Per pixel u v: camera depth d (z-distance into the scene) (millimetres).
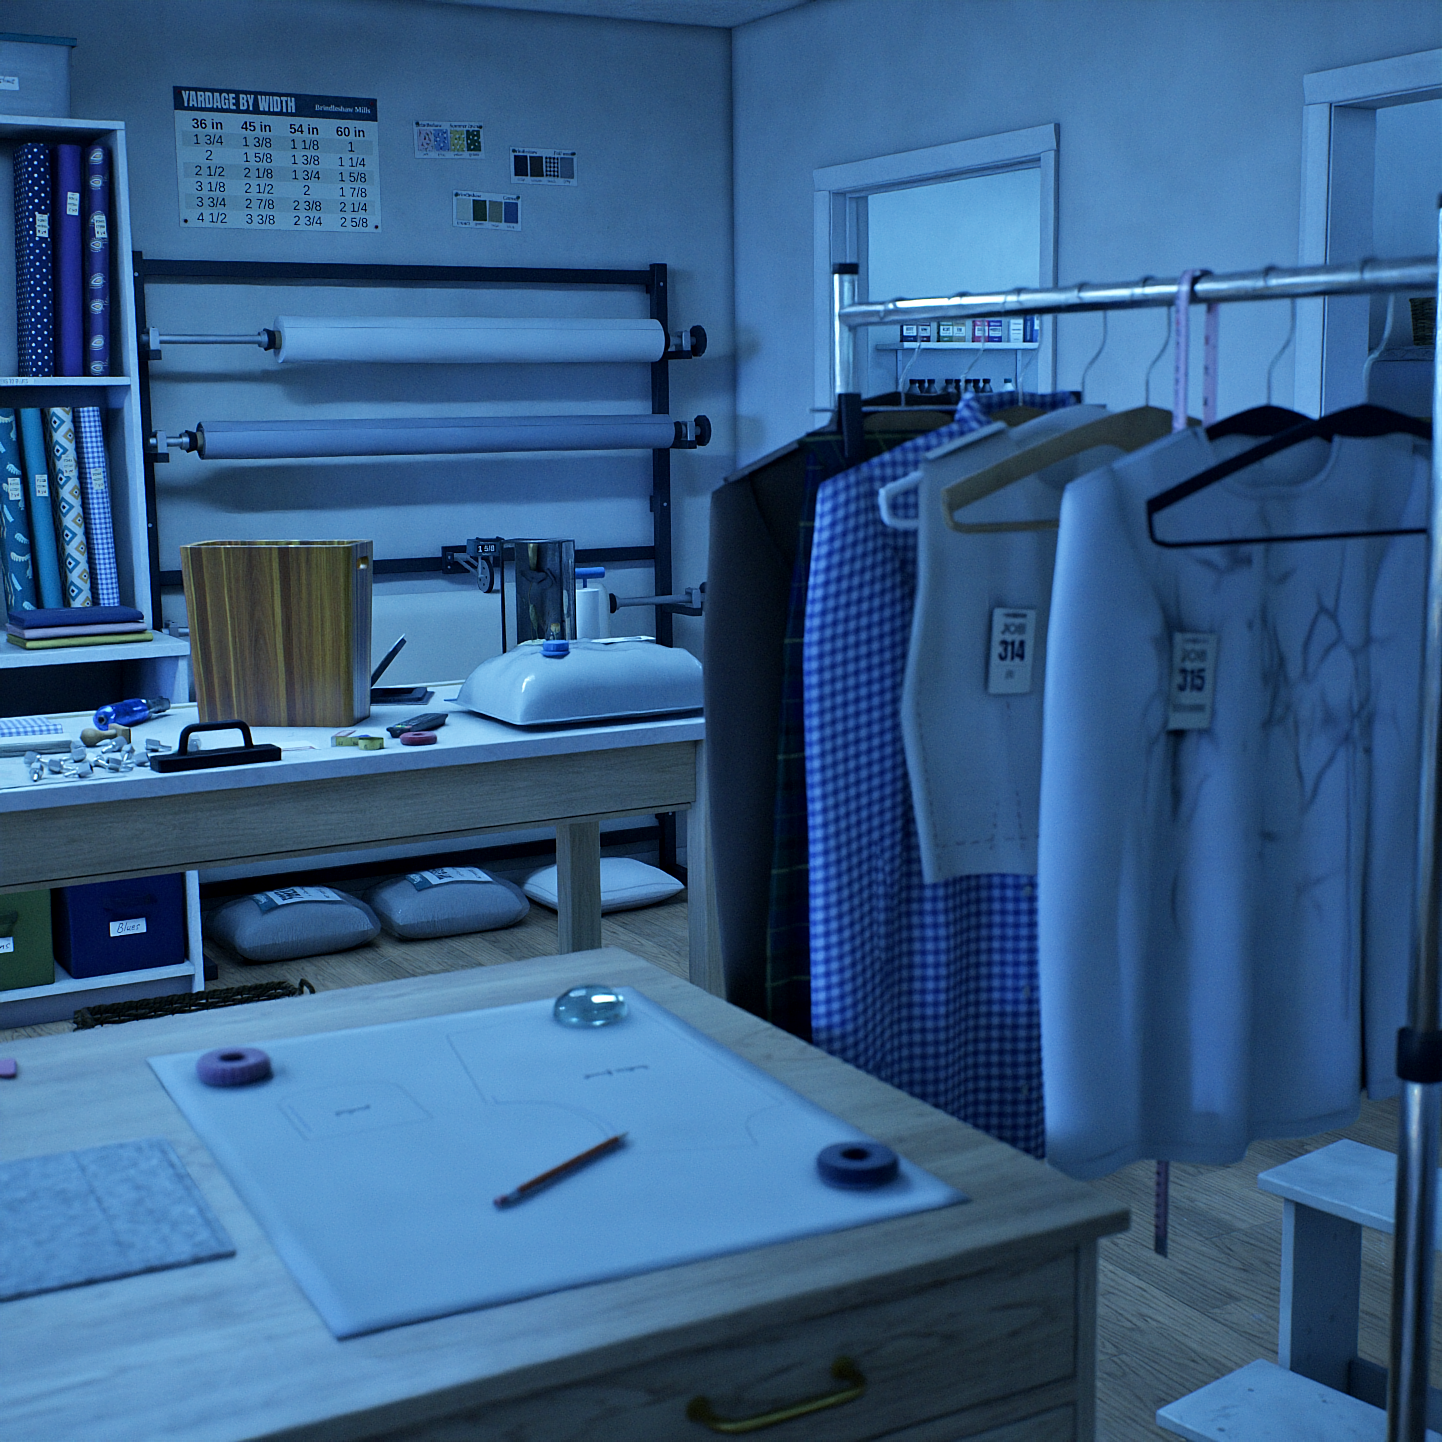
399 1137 1576
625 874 5866
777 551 1995
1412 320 5069
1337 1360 2619
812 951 1843
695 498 6243
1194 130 4432
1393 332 5260
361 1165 1519
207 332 5449
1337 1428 2404
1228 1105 1663
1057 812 1545
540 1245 1371
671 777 3661
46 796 3044
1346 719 1688
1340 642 1677
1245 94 4291
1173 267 4527
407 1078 1713
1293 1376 2532
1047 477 1819
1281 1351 2558
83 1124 1614
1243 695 1624
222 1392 1174
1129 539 1549
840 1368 1349
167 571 5438
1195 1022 1655
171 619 5500
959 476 1754
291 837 3324
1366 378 1524
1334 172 4106
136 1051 1795
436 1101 1656
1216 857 1632
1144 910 1606
